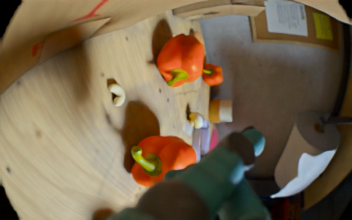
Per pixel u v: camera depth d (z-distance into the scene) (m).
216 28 0.446
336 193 0.544
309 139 0.298
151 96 0.197
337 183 0.207
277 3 0.270
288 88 0.452
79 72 0.092
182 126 0.302
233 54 0.484
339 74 0.255
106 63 0.120
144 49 0.175
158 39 0.205
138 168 0.142
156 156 0.138
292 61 0.381
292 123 0.527
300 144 0.333
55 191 0.061
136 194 0.159
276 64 0.425
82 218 0.076
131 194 0.150
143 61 0.176
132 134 0.161
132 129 0.161
